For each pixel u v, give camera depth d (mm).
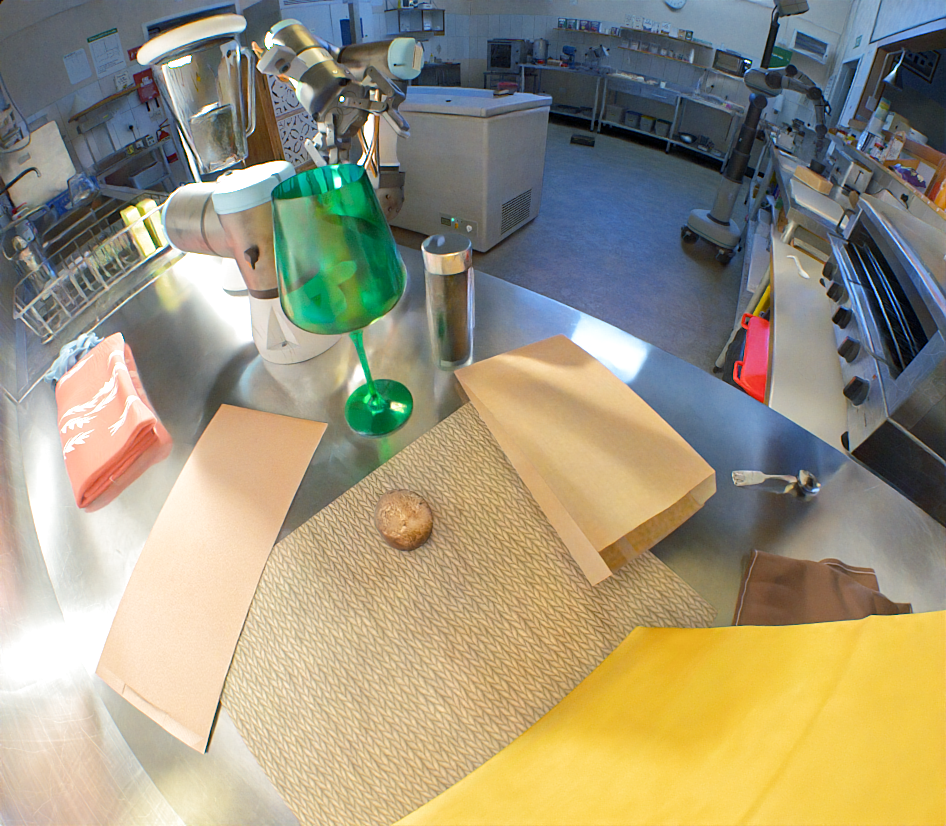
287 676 235
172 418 375
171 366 426
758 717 99
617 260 2245
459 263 310
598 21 3611
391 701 232
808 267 910
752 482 332
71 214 1208
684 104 3907
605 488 291
